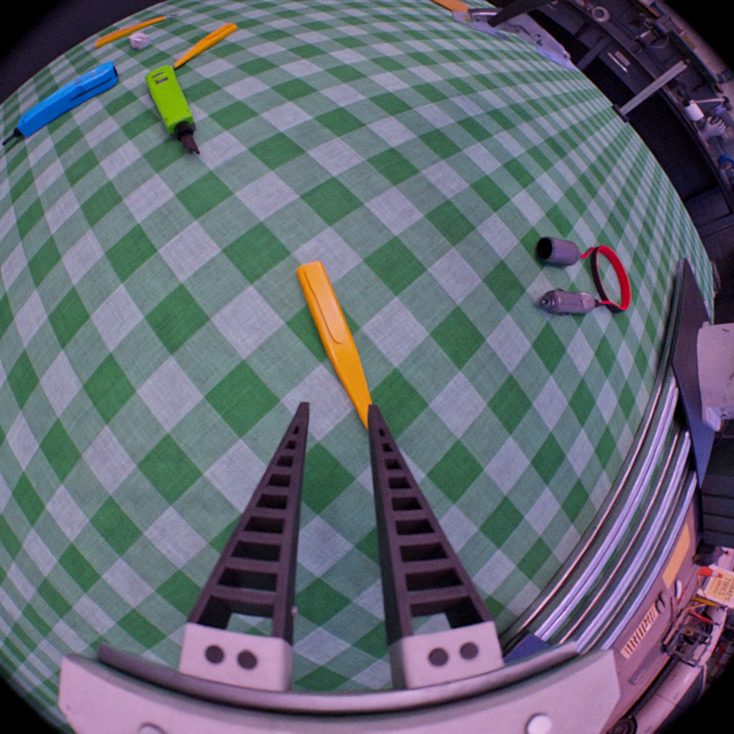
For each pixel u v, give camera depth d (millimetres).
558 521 214
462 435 199
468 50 278
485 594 192
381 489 85
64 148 146
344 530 175
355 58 224
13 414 125
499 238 226
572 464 222
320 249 191
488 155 239
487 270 219
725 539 1184
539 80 315
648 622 1320
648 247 311
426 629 178
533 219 241
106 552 135
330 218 195
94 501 139
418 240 207
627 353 258
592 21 458
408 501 85
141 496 149
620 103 981
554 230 247
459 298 210
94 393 148
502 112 261
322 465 177
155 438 156
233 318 174
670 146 901
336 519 175
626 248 286
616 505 216
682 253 370
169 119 155
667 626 1501
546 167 262
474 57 277
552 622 172
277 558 71
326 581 169
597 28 475
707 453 269
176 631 138
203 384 166
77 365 146
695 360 264
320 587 167
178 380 163
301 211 191
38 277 139
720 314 1034
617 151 345
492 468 202
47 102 114
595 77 965
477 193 227
